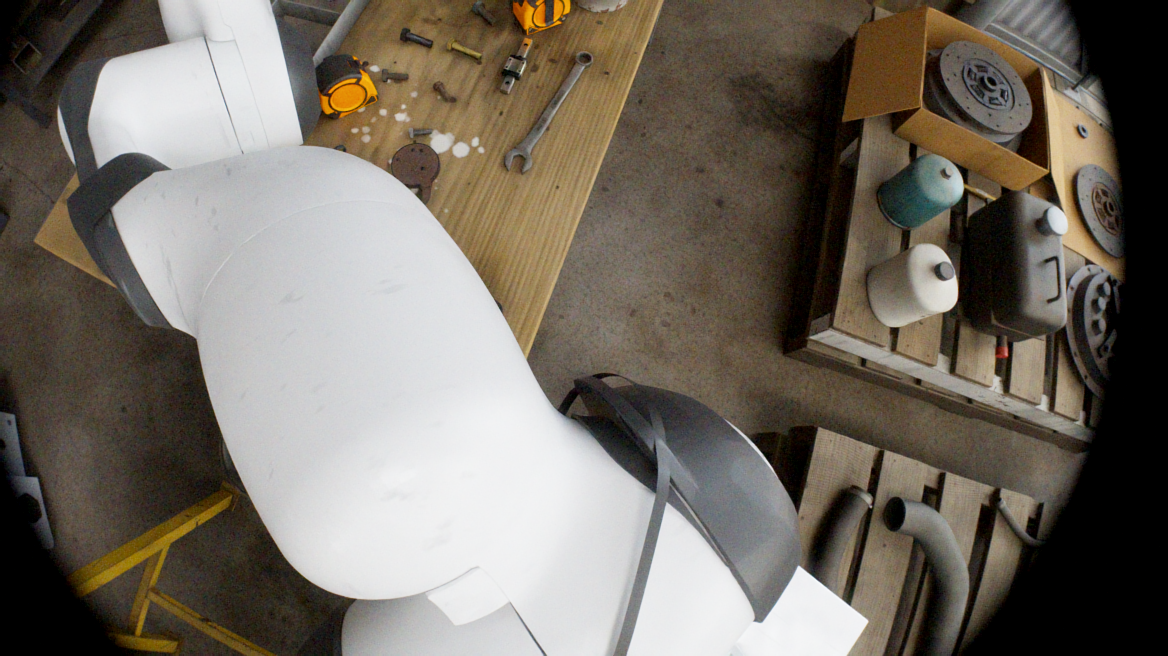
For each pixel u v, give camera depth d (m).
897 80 1.353
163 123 0.306
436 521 0.124
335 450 0.121
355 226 0.168
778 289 1.513
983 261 1.138
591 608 0.149
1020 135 1.357
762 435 1.328
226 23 0.329
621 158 1.659
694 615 0.153
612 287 1.504
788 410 1.389
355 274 0.151
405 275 0.157
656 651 0.148
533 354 1.430
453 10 0.768
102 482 1.263
